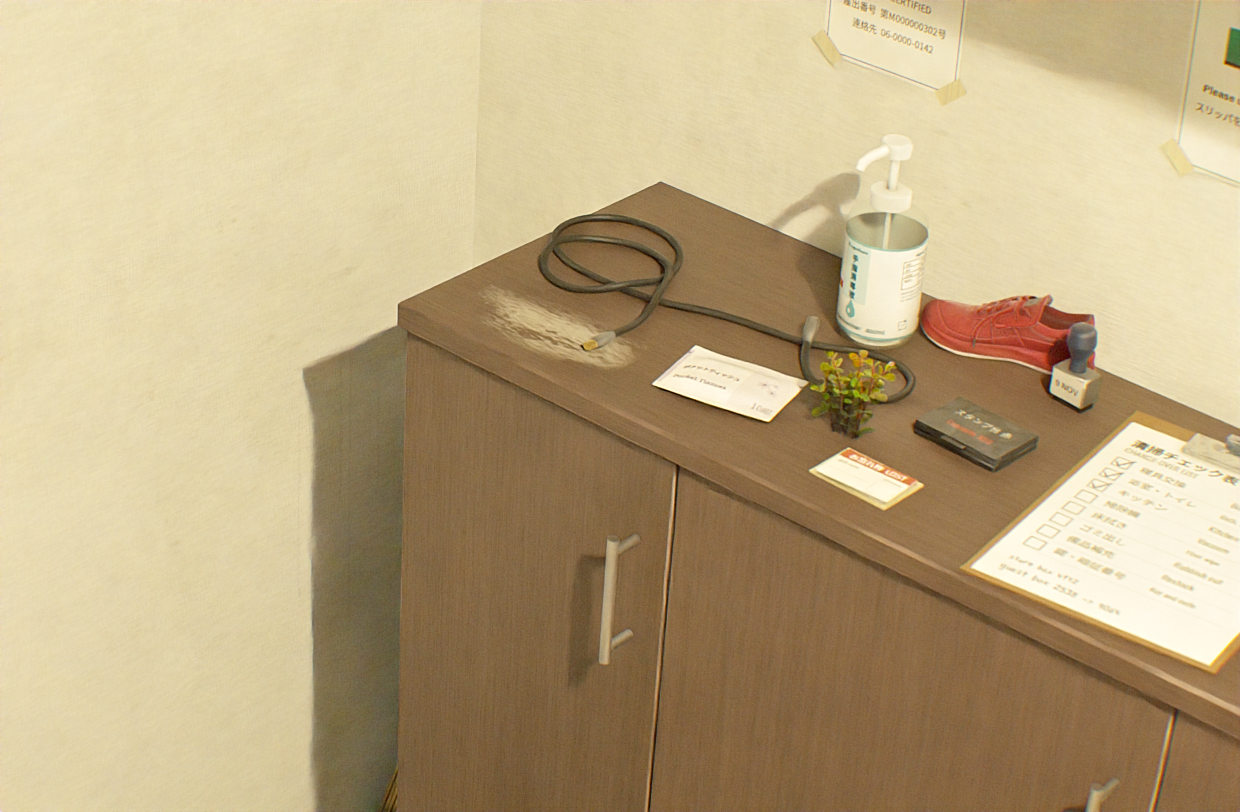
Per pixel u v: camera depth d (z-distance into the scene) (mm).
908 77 2426
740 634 2283
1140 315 2333
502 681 2527
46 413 2517
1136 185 2292
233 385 2700
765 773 2318
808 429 2270
